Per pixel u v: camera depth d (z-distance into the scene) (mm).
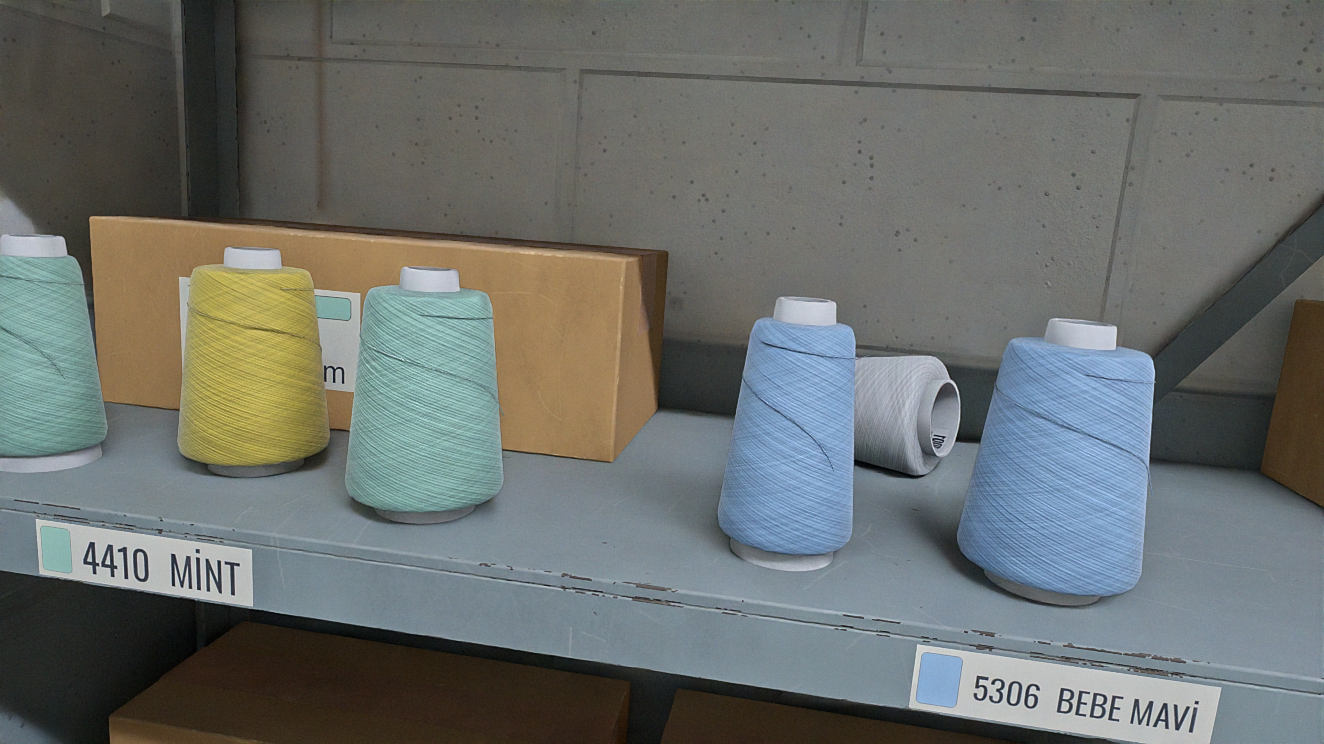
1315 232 548
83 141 601
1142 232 580
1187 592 361
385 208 668
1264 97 556
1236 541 430
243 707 601
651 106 620
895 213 604
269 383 408
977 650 313
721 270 631
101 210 622
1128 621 329
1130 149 574
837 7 588
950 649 314
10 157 548
